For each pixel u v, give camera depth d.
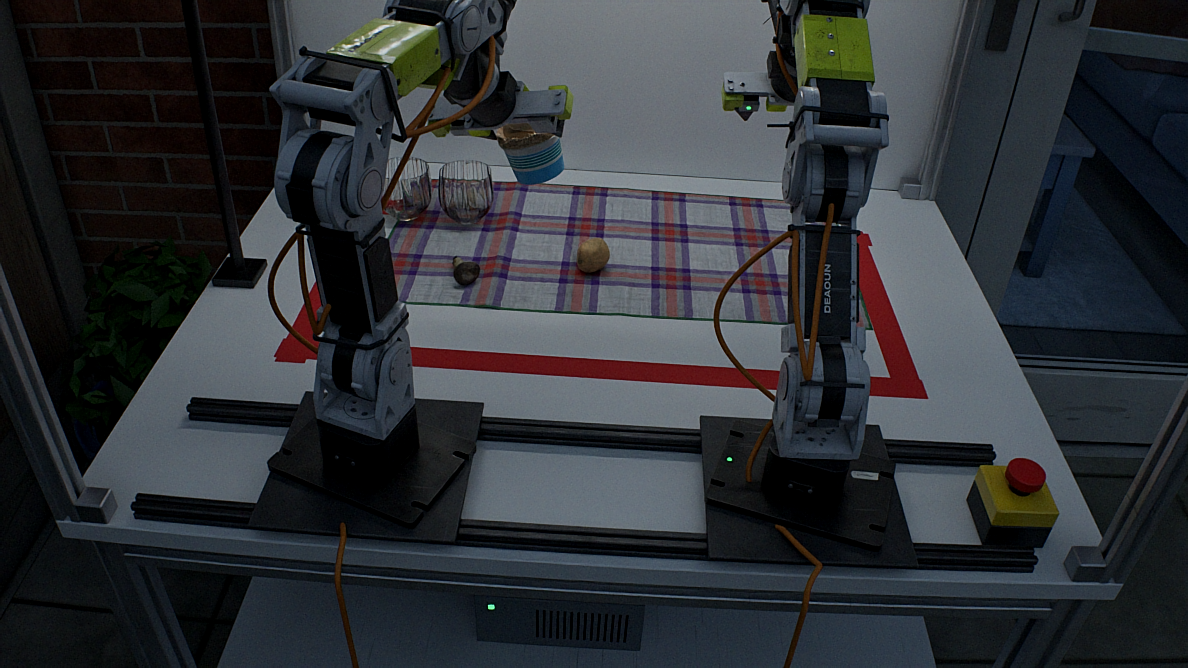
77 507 0.897
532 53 1.465
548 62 1.473
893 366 1.177
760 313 1.259
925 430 1.080
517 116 0.997
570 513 0.957
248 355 1.143
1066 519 0.969
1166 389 2.034
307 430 0.988
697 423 1.076
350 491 0.920
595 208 1.475
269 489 0.928
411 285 1.280
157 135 1.718
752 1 1.400
